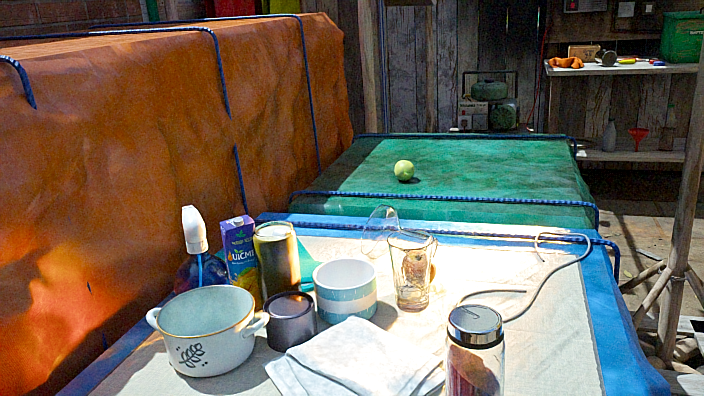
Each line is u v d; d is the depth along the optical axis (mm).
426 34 3659
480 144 1895
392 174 1650
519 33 3589
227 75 1349
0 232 729
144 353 811
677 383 1686
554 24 3443
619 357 734
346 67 3999
